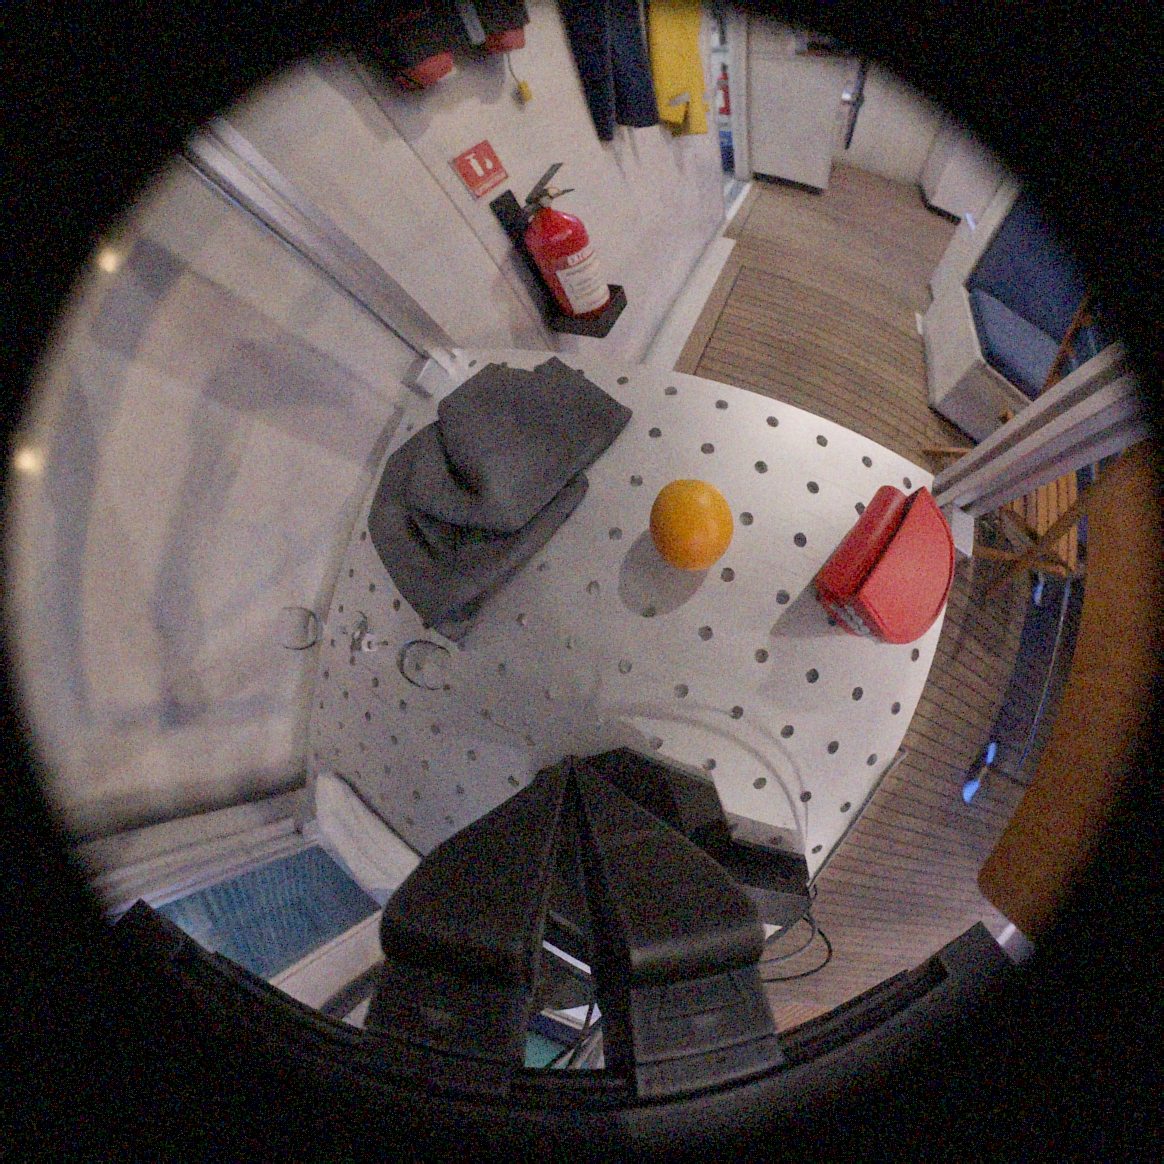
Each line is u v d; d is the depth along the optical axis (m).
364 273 0.229
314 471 0.384
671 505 0.240
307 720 0.503
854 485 0.257
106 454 0.096
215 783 0.291
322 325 0.282
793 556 0.268
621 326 0.915
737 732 0.263
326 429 0.372
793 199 1.036
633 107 0.266
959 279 0.416
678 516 0.236
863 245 0.895
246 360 0.216
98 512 0.102
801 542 0.278
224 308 0.151
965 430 0.702
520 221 0.411
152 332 0.091
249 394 0.243
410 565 0.348
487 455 0.327
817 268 0.978
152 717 0.187
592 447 0.316
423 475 0.343
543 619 0.322
